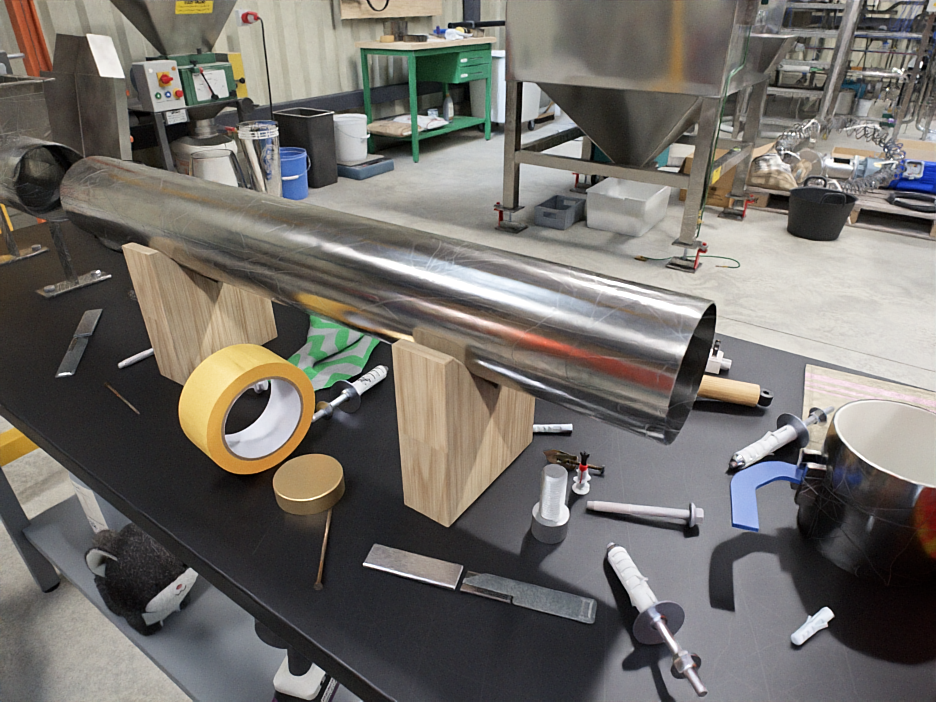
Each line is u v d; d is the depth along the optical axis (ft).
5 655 4.072
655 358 1.179
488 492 1.779
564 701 1.243
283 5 14.203
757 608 1.431
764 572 1.523
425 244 1.529
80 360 2.430
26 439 5.212
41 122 2.867
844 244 11.045
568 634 1.377
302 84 15.472
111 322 2.718
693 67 8.572
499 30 21.581
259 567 1.541
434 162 16.514
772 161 12.390
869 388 2.220
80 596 4.502
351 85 16.666
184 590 3.329
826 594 1.462
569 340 1.268
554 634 1.378
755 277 9.708
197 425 1.682
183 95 10.538
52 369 2.370
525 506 1.729
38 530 4.211
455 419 1.510
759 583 1.494
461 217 12.353
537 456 1.918
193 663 3.366
